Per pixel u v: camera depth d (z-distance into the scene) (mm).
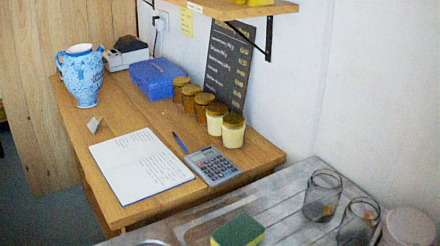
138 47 1595
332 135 860
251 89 1120
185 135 1132
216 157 1000
